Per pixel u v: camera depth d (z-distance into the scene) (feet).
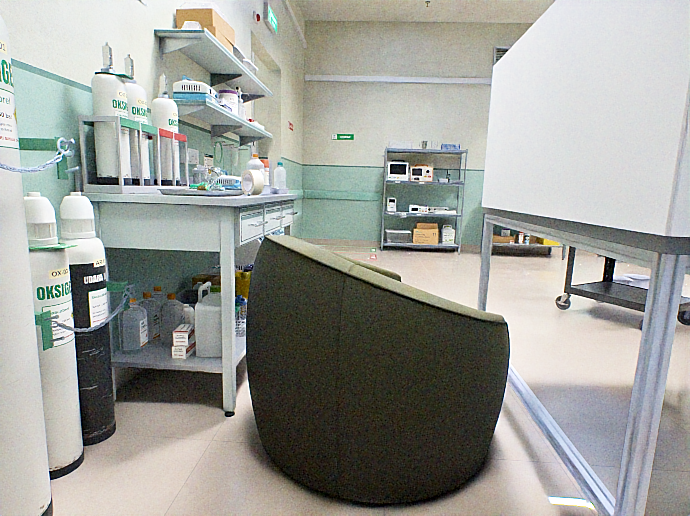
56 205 4.583
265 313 3.903
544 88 4.271
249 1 11.132
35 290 3.737
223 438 4.791
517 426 5.239
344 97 20.038
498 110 5.897
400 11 18.275
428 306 3.462
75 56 4.780
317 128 20.343
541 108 4.327
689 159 2.315
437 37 19.373
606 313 10.455
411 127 20.082
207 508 3.750
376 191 20.664
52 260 3.797
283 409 3.813
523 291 12.527
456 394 3.569
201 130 8.366
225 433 4.889
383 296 3.420
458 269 15.744
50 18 4.392
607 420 5.449
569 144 3.657
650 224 2.535
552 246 18.937
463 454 3.820
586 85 3.400
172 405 5.465
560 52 3.924
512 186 5.145
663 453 4.783
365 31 19.511
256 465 4.348
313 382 3.567
